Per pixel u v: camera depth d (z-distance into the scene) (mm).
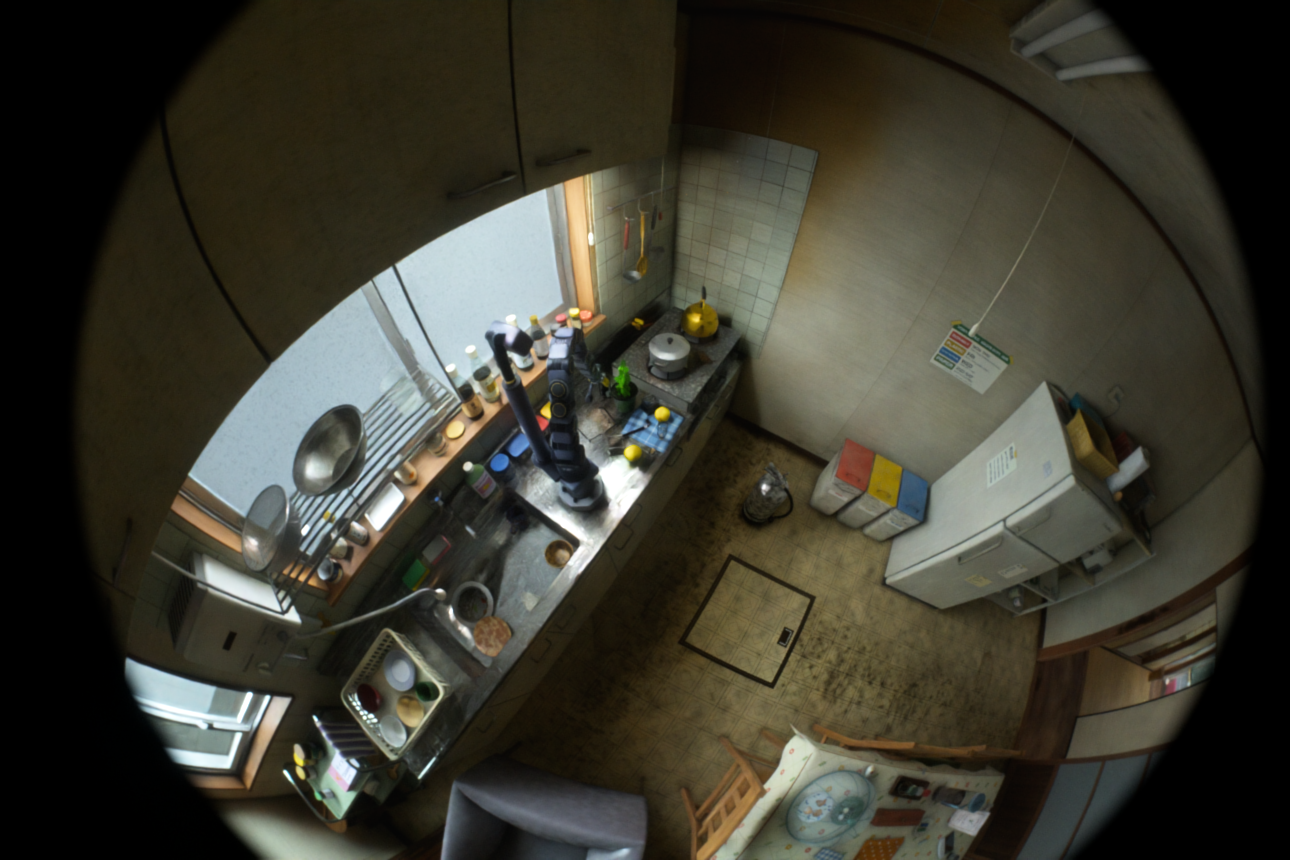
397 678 697
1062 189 456
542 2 213
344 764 394
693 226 1546
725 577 1790
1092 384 754
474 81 252
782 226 1318
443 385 661
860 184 1002
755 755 1165
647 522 1703
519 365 1182
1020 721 894
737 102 983
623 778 1072
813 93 816
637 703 1347
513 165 400
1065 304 707
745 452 2300
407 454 553
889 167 884
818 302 1497
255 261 149
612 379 1559
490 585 1122
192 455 119
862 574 1793
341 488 440
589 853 508
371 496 492
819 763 705
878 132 806
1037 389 965
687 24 745
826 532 1966
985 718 1029
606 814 647
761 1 511
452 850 333
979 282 953
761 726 1272
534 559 1208
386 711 613
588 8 268
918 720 1163
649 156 653
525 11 211
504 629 1022
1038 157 454
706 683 1428
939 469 1688
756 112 985
